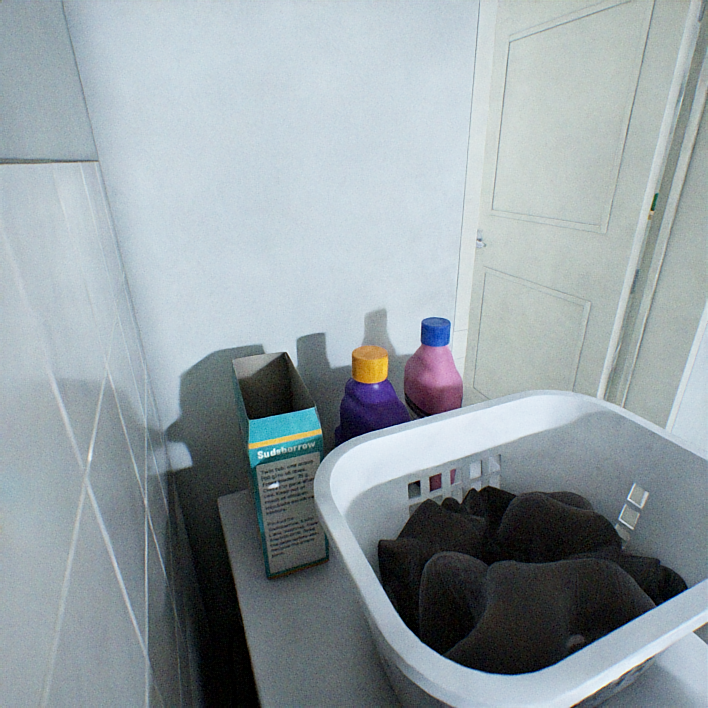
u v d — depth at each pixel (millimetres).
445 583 468
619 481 601
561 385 1852
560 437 655
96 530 230
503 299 2104
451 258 906
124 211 647
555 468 665
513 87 1825
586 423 635
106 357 362
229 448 865
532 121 1762
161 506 544
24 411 164
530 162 1807
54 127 332
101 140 605
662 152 1354
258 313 786
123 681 226
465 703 294
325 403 916
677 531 535
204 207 688
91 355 304
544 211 1782
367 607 351
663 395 1503
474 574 463
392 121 754
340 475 520
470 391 2497
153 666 308
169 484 715
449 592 465
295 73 669
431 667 307
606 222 1528
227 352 790
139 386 560
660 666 529
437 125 788
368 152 757
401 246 850
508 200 1962
